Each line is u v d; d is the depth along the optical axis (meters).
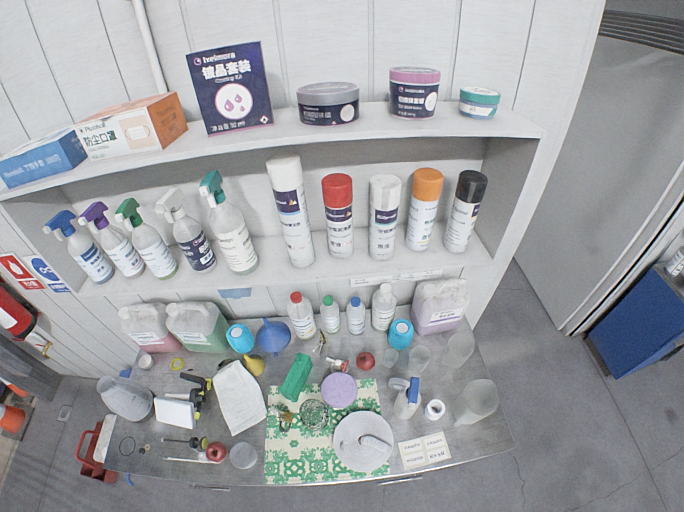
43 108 0.469
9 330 0.837
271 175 0.522
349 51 0.520
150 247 0.600
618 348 1.435
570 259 1.722
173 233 0.754
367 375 0.919
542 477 1.159
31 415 1.314
